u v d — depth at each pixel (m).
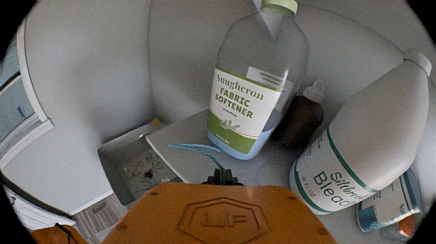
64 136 0.453
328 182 0.107
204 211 0.052
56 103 0.342
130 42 0.552
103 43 0.423
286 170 0.208
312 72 0.237
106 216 0.763
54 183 0.370
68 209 0.472
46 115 0.293
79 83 0.435
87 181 0.711
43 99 0.246
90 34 0.321
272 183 0.184
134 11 0.415
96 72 0.497
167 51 0.544
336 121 0.122
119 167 0.887
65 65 0.300
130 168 0.914
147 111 0.987
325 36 0.171
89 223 0.569
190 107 0.628
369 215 0.077
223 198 0.066
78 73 0.399
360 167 0.073
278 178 0.193
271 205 0.056
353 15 0.082
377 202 0.078
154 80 0.779
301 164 0.167
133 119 0.915
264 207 0.054
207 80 0.468
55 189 0.369
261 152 0.238
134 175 0.864
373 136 0.063
